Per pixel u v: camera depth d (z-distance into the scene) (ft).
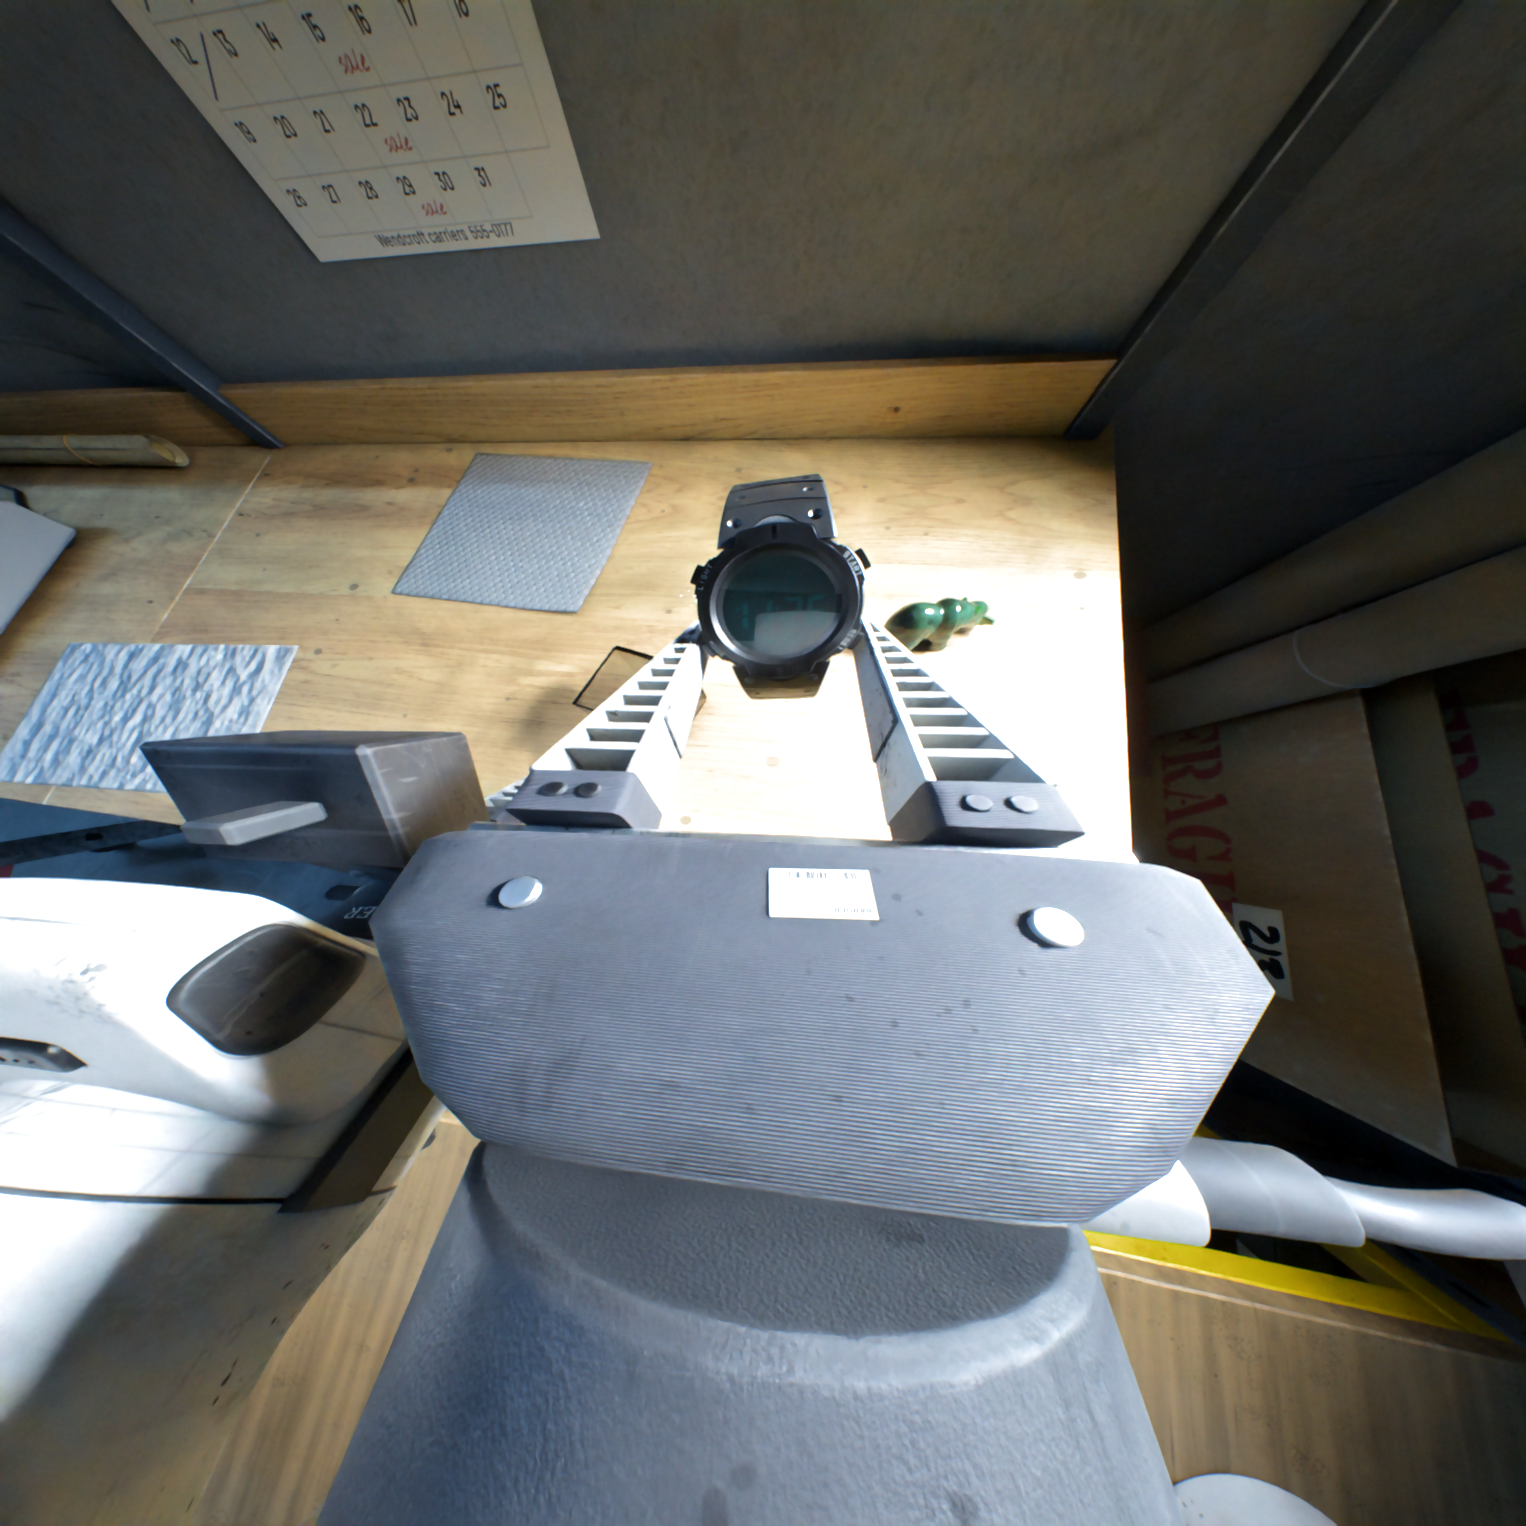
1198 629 2.013
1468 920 1.446
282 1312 0.230
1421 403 1.218
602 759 0.274
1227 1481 0.773
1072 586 1.212
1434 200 0.865
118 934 0.192
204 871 4.524
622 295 1.191
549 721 1.274
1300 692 1.656
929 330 1.186
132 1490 0.176
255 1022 0.232
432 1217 1.036
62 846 3.573
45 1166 0.200
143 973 0.191
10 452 1.859
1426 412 1.239
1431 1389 0.785
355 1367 0.969
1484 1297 1.173
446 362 1.439
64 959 0.181
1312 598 1.626
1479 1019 1.389
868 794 1.106
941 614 1.030
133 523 1.766
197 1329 0.199
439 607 1.451
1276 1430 0.791
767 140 0.891
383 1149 0.272
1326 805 1.689
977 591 1.241
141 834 4.040
